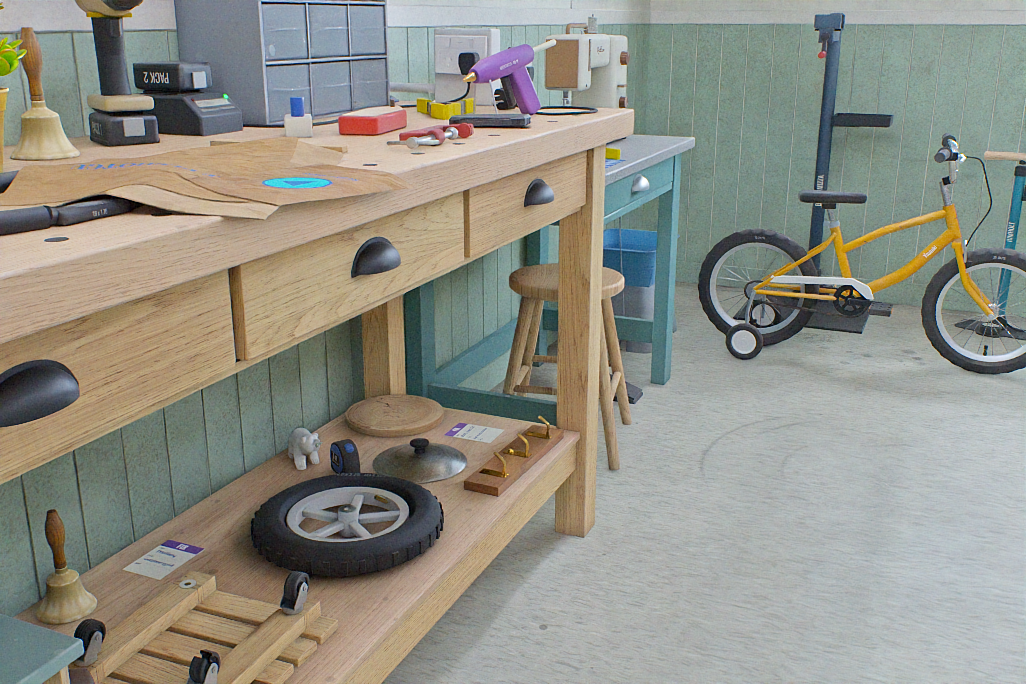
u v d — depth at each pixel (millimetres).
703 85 4074
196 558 1629
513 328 3076
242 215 921
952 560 2110
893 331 3655
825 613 1922
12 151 1359
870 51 3792
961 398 3010
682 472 2518
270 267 1083
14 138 1429
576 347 2079
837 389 3082
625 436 2734
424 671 1750
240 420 1979
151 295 926
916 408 2933
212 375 1018
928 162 3816
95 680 1294
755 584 2020
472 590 1998
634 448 2658
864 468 2541
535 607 1940
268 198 991
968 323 3731
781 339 3438
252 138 1509
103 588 1543
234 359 1046
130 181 982
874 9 3752
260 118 1668
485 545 1753
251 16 1622
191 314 978
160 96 1541
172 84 1541
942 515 2301
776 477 2491
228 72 1669
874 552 2141
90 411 876
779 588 2006
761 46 3944
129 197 918
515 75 1807
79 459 1612
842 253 3283
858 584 2020
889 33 3750
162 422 1776
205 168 1116
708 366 3285
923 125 3788
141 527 1760
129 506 1733
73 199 966
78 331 853
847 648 1815
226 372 1059
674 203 2959
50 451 841
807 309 3345
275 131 1603
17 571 1527
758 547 2161
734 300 4054
